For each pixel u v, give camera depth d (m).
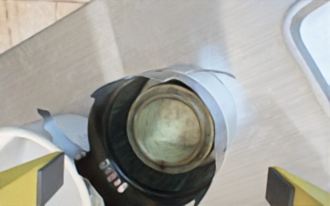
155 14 0.337
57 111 0.382
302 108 0.316
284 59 0.313
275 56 0.315
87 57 0.363
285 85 0.316
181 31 0.333
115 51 0.354
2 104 0.399
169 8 0.333
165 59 0.342
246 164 0.337
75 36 0.363
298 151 0.322
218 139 0.237
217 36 0.325
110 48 0.355
